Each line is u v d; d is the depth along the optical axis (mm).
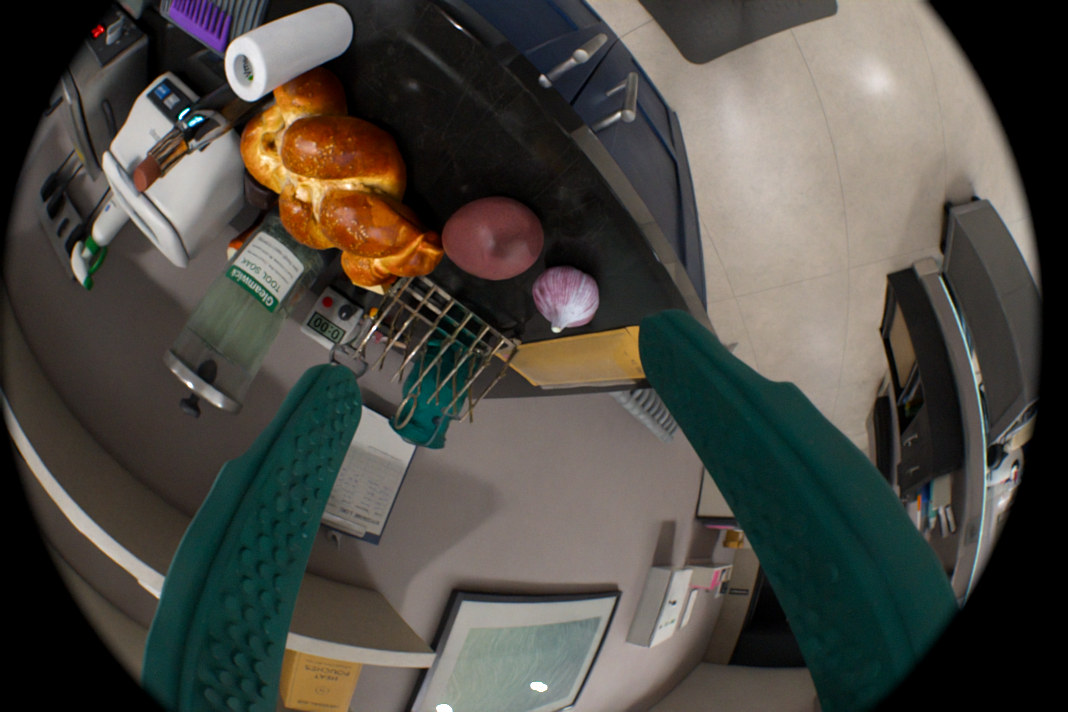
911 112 270
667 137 505
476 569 607
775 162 758
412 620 468
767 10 372
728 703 849
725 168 868
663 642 1192
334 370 68
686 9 492
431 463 605
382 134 181
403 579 492
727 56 563
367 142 170
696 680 1404
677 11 508
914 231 553
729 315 1422
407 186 242
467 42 133
